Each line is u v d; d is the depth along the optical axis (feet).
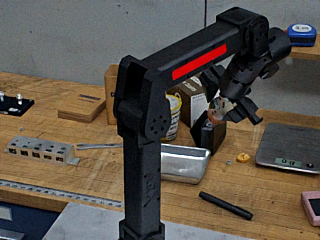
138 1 5.847
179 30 5.860
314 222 4.431
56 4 6.137
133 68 3.413
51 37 6.341
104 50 6.221
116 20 6.016
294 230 4.464
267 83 5.844
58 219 4.576
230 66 3.864
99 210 4.652
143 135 3.341
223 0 5.584
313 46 5.223
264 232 4.450
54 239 4.395
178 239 4.367
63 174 5.087
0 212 5.125
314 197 4.619
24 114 5.918
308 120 5.733
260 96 5.932
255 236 4.416
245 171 5.075
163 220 4.583
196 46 3.423
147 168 3.503
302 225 4.508
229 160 5.174
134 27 5.992
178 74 3.378
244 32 3.593
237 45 3.598
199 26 5.777
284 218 4.575
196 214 4.628
